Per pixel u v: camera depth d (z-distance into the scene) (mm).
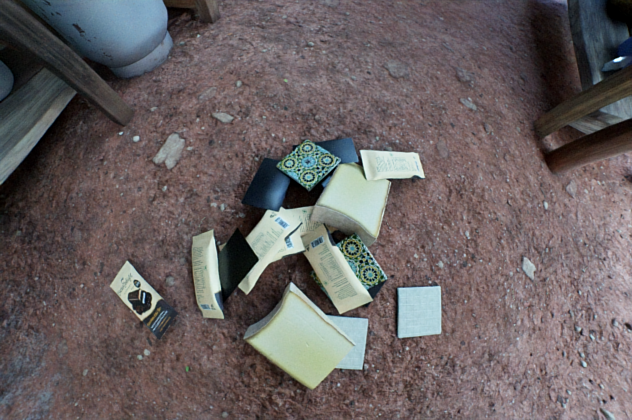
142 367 361
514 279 444
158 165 471
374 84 568
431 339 406
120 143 487
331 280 387
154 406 340
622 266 472
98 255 414
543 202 507
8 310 364
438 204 482
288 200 469
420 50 628
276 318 353
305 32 614
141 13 392
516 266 454
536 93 638
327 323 369
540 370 387
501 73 642
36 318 362
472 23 733
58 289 384
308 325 362
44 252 402
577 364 394
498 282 441
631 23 535
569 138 592
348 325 404
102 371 348
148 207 448
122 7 353
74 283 391
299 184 478
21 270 387
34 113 326
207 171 478
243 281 380
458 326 415
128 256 419
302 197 472
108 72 553
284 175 461
